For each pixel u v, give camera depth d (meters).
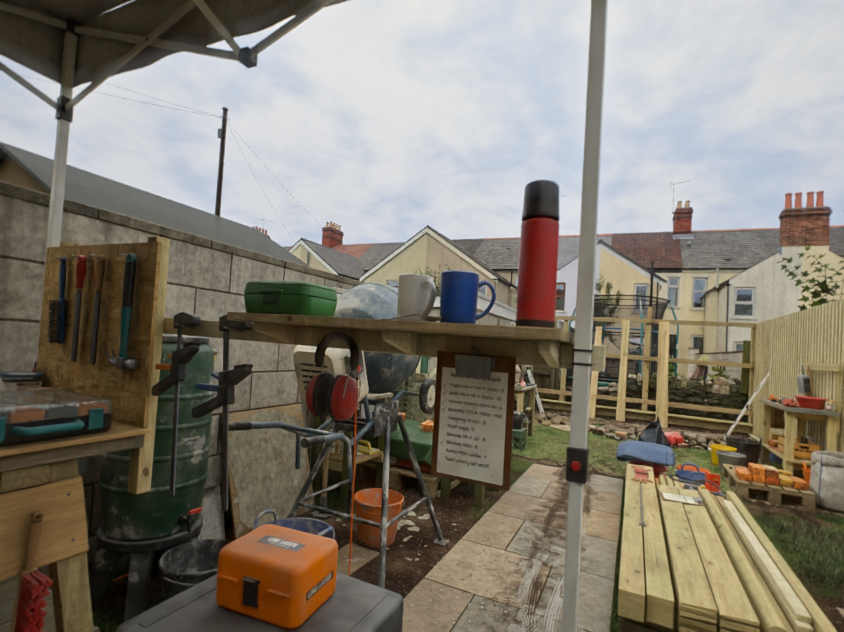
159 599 2.031
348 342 1.044
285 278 3.141
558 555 2.755
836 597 2.493
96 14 1.684
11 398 1.171
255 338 1.247
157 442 1.893
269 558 0.938
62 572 1.176
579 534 0.834
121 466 1.864
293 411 3.227
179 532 1.989
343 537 2.797
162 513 1.914
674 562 2.100
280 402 3.146
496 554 2.708
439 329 0.846
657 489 3.588
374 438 3.886
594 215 0.850
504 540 2.918
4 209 1.739
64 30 1.703
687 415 8.840
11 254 1.764
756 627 1.648
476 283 0.883
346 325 0.938
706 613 1.712
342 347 1.119
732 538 2.425
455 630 1.960
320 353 1.091
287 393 3.206
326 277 3.543
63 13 1.685
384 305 2.434
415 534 2.913
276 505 2.898
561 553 2.790
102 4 1.638
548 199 0.845
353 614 0.970
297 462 2.339
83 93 1.645
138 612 1.848
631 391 9.324
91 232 2.019
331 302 1.102
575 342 0.853
